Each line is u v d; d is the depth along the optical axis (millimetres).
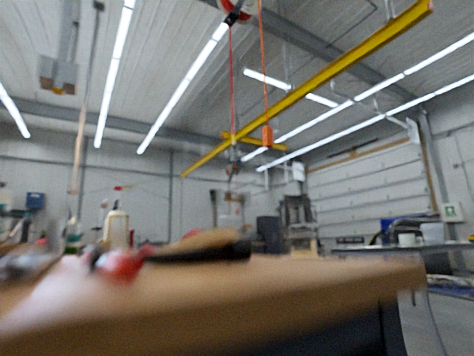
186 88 6240
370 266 316
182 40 4741
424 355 1928
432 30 4655
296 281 228
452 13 4429
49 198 7774
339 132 8093
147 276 290
